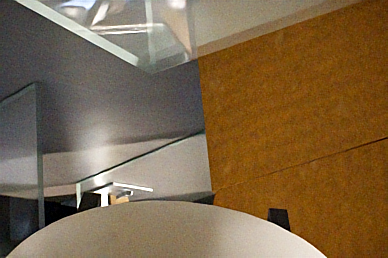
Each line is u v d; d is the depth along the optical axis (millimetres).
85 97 629
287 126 431
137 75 597
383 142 391
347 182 397
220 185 454
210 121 469
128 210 140
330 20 427
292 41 441
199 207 142
